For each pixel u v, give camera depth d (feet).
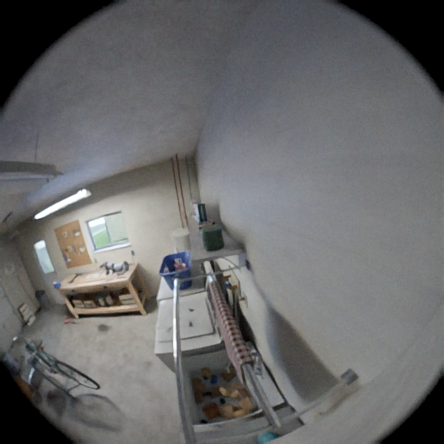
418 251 0.247
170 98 2.072
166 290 5.343
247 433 0.320
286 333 1.499
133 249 8.301
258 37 0.520
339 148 0.563
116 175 6.890
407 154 0.216
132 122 2.508
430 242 0.183
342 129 0.491
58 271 6.627
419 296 0.211
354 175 0.533
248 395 2.199
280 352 1.699
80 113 1.204
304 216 1.005
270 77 0.765
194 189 8.455
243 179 1.956
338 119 0.482
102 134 2.383
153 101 1.994
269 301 1.889
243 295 3.162
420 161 0.164
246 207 2.079
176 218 8.607
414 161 0.194
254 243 2.063
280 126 0.951
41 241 5.592
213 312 3.814
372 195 0.462
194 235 3.713
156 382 3.570
